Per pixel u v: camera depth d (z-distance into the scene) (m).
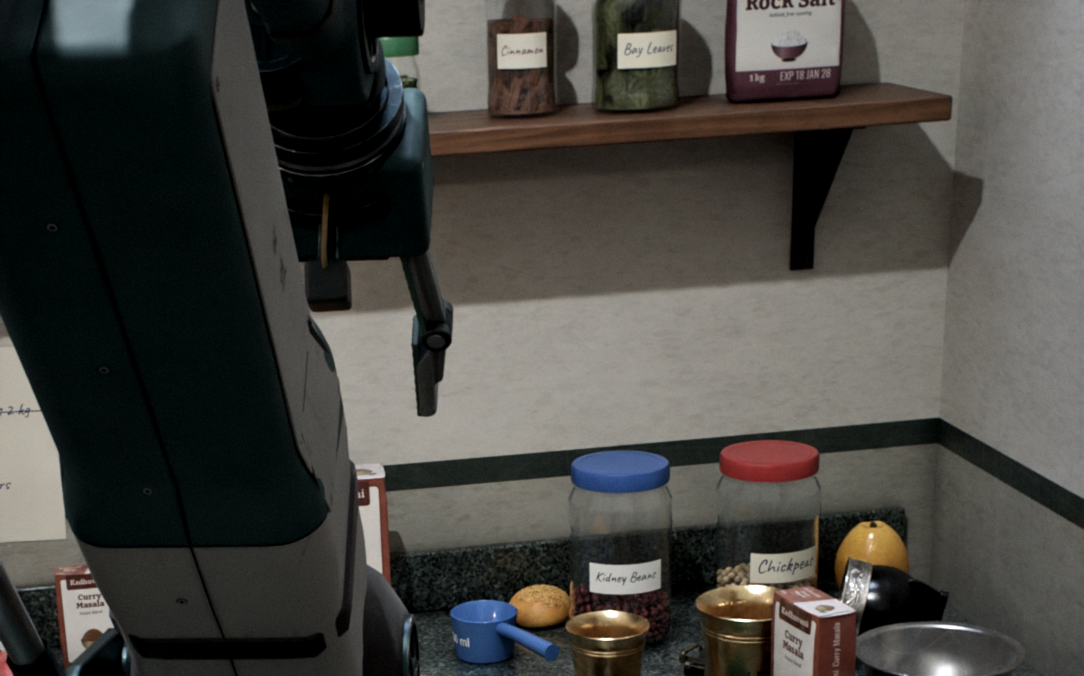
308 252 1.215
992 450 2.271
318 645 0.857
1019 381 2.193
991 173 2.216
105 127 0.599
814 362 2.353
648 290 2.292
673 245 2.280
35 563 2.279
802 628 1.892
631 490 2.158
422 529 2.341
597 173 2.239
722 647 1.987
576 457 2.343
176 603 0.827
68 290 0.665
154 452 0.744
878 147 2.282
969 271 2.288
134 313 0.674
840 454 2.397
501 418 2.313
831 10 2.103
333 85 0.989
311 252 1.215
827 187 2.209
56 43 0.581
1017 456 2.213
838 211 2.299
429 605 2.359
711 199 2.270
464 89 2.185
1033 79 2.107
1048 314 2.117
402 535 2.340
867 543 2.266
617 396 2.327
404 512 2.331
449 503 2.336
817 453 2.200
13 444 2.230
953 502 2.384
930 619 2.157
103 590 0.829
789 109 2.079
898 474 2.418
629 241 2.270
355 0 0.967
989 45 2.196
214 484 0.760
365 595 0.940
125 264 0.652
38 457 2.239
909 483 2.424
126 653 0.968
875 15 2.233
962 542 2.370
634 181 2.248
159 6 0.588
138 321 0.677
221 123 0.615
